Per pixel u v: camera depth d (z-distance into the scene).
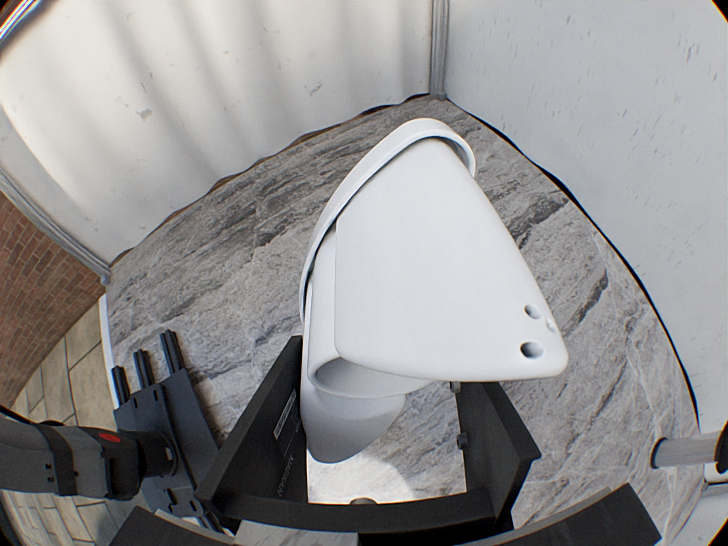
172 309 0.375
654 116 0.170
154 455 0.209
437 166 0.068
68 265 0.941
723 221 0.113
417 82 0.535
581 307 0.321
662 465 0.148
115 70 0.199
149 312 0.376
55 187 0.246
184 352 0.343
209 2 0.210
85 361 1.064
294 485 0.073
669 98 0.128
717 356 0.140
